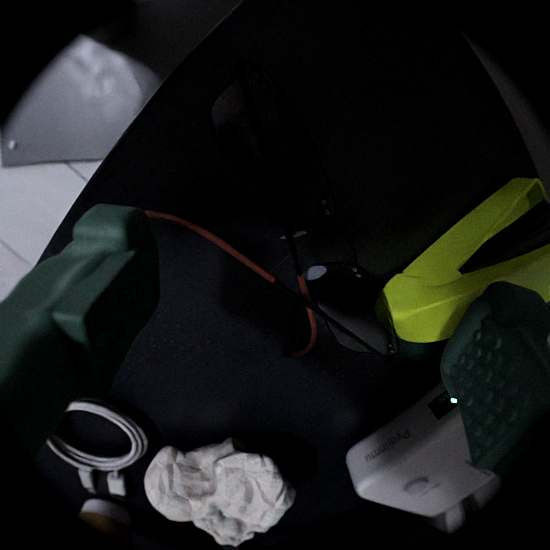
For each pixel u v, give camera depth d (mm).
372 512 240
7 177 560
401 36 91
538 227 97
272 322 138
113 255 59
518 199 103
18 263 648
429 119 105
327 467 195
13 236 619
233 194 111
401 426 159
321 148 107
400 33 91
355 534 262
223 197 111
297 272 105
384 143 108
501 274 87
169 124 98
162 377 146
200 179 108
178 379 148
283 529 237
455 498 181
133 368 142
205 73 93
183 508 139
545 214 97
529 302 57
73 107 514
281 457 184
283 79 96
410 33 91
